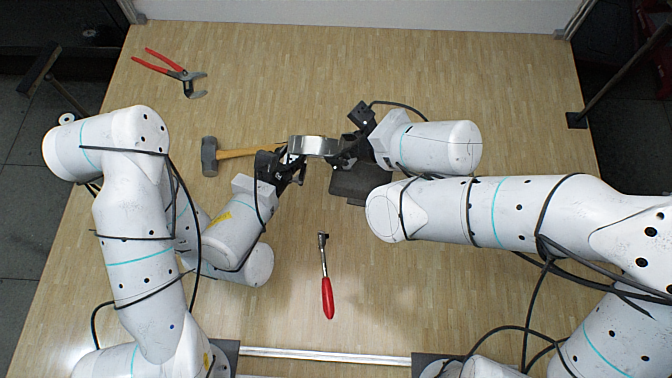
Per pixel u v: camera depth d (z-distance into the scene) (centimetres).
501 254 116.0
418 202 63.3
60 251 118.3
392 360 103.5
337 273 114.5
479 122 134.0
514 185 53.0
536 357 64.3
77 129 64.4
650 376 49.0
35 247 199.6
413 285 112.8
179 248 86.2
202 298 112.2
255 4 145.3
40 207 208.3
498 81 140.7
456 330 107.8
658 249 39.4
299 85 141.3
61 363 106.0
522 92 138.7
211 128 134.7
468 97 138.2
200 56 147.2
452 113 135.6
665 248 39.0
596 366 52.3
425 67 143.6
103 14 166.9
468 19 145.3
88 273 115.5
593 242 44.7
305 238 118.8
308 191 124.9
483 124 133.7
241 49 148.3
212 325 109.3
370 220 70.3
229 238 81.4
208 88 141.3
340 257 116.3
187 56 147.3
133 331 63.5
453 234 59.7
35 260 197.0
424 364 102.2
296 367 104.7
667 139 218.9
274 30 151.8
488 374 63.4
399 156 78.0
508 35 149.1
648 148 216.9
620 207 43.4
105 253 63.0
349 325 108.7
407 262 115.4
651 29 235.1
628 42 229.2
